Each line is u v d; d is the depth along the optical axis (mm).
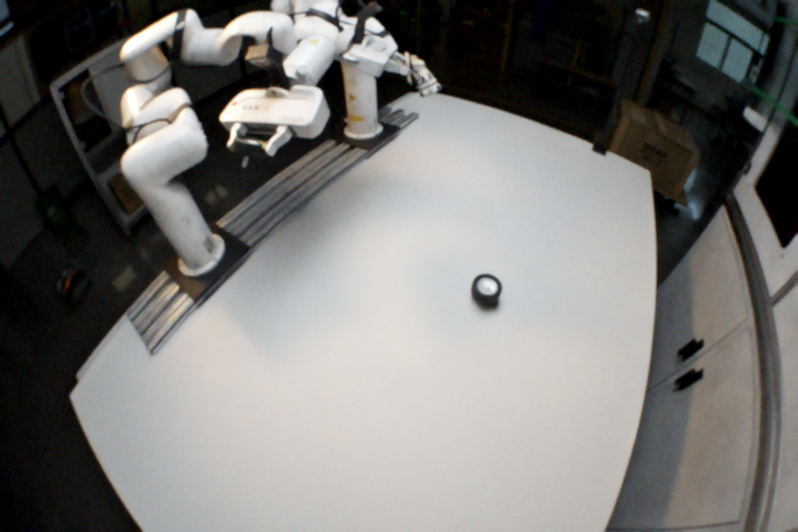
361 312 609
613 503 372
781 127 403
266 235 718
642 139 1796
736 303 582
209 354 534
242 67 3537
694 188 2320
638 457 743
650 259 717
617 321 600
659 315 1087
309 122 417
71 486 658
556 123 2790
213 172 2161
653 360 981
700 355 685
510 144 1033
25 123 1177
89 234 1754
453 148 994
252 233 696
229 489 384
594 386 513
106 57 935
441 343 573
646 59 2542
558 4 2622
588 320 603
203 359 526
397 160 938
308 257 692
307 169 857
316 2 604
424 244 723
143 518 306
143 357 511
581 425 469
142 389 467
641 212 842
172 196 475
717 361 585
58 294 1366
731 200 713
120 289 1440
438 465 438
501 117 1177
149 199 440
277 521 363
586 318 606
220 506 362
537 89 3444
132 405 442
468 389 518
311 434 461
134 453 382
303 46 453
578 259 708
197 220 555
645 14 596
